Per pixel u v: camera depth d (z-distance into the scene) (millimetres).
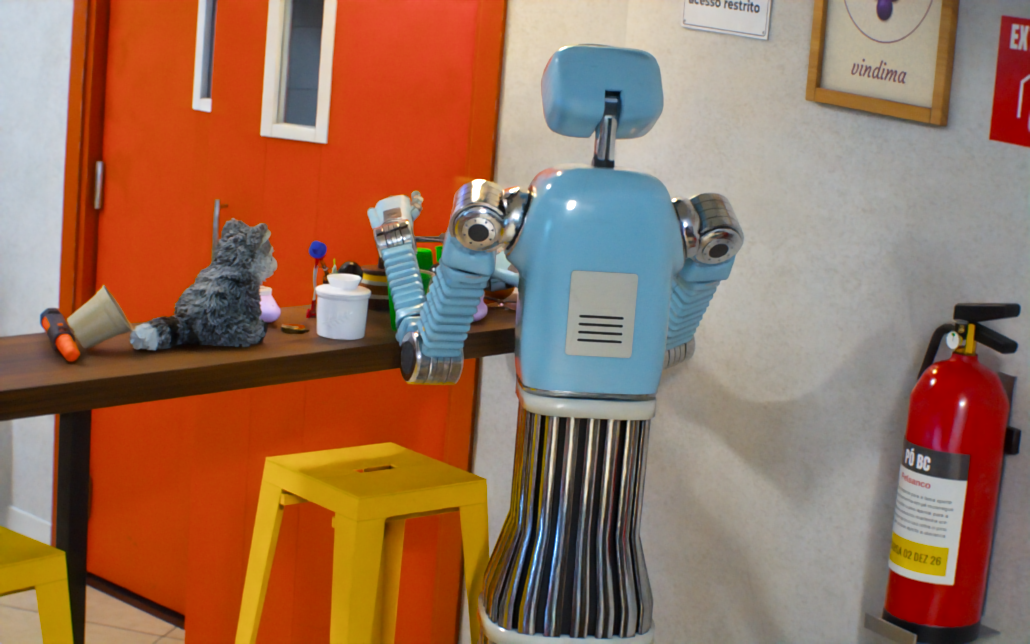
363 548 3958
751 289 3976
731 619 4060
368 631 3988
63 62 5578
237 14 4808
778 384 3921
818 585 3845
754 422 3983
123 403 3528
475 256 3611
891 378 3667
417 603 4858
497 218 3566
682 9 4110
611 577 3604
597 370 3563
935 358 3574
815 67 3770
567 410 3550
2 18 5760
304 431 4900
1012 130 3400
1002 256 3434
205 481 5018
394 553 4388
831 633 3819
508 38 4491
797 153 3852
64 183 5593
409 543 4843
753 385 3982
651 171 4221
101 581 5719
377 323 4105
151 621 5454
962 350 3356
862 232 3715
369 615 3985
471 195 3583
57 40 5590
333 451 4240
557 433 3564
